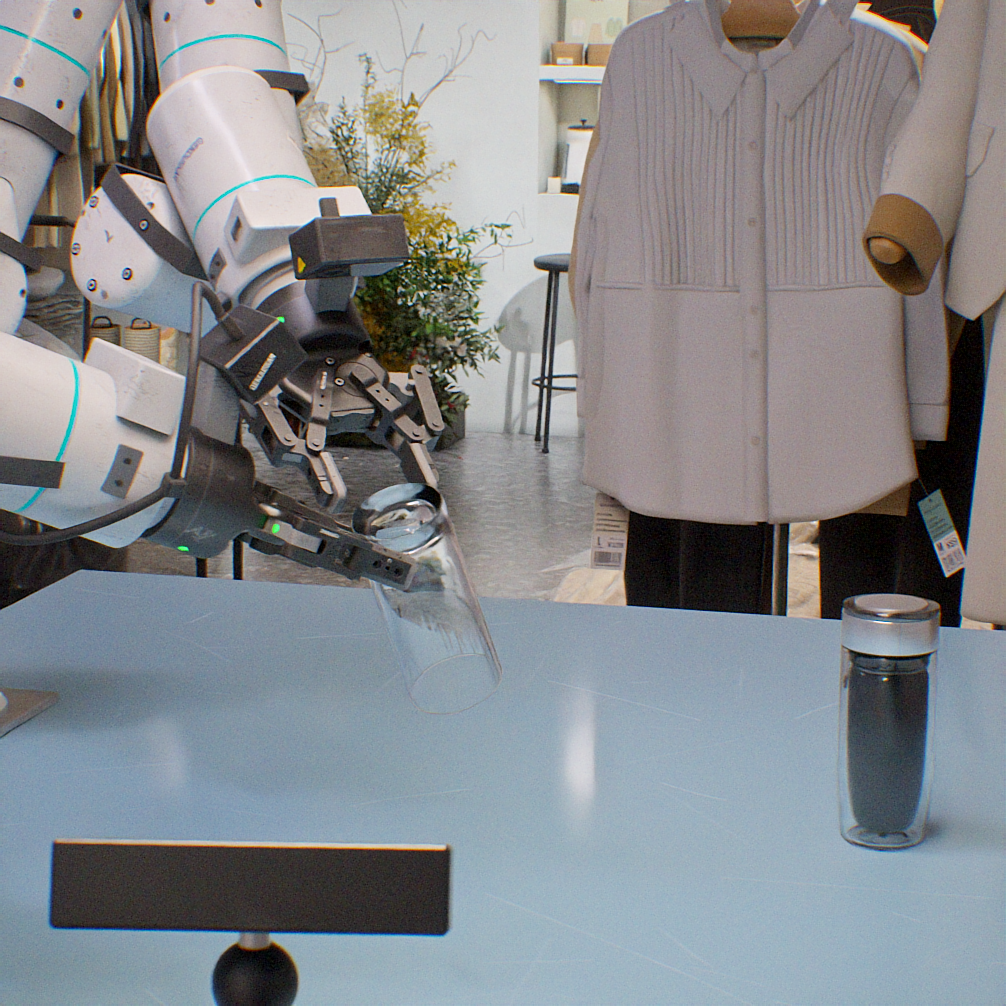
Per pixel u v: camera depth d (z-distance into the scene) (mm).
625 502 3671
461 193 8717
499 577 6629
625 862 1864
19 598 5386
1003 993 1623
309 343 1788
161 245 1880
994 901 1789
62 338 8499
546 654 2452
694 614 2616
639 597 3966
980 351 3739
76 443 1530
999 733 2200
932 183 2994
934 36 3057
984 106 3005
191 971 1649
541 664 2415
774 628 2560
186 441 1545
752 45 3543
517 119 8626
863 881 1828
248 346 1585
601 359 3646
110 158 8061
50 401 1523
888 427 3500
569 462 8270
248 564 6754
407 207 8479
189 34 2049
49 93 2068
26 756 2110
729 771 2086
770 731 2201
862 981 1641
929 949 1697
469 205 8717
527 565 6771
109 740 2157
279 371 1596
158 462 1557
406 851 811
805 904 1781
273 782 2047
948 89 3037
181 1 2061
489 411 8823
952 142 3014
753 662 2429
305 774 2068
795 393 3547
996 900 1791
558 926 1735
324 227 1729
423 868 810
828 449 3544
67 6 2066
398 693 2311
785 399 3554
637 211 3588
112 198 1915
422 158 8424
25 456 1518
